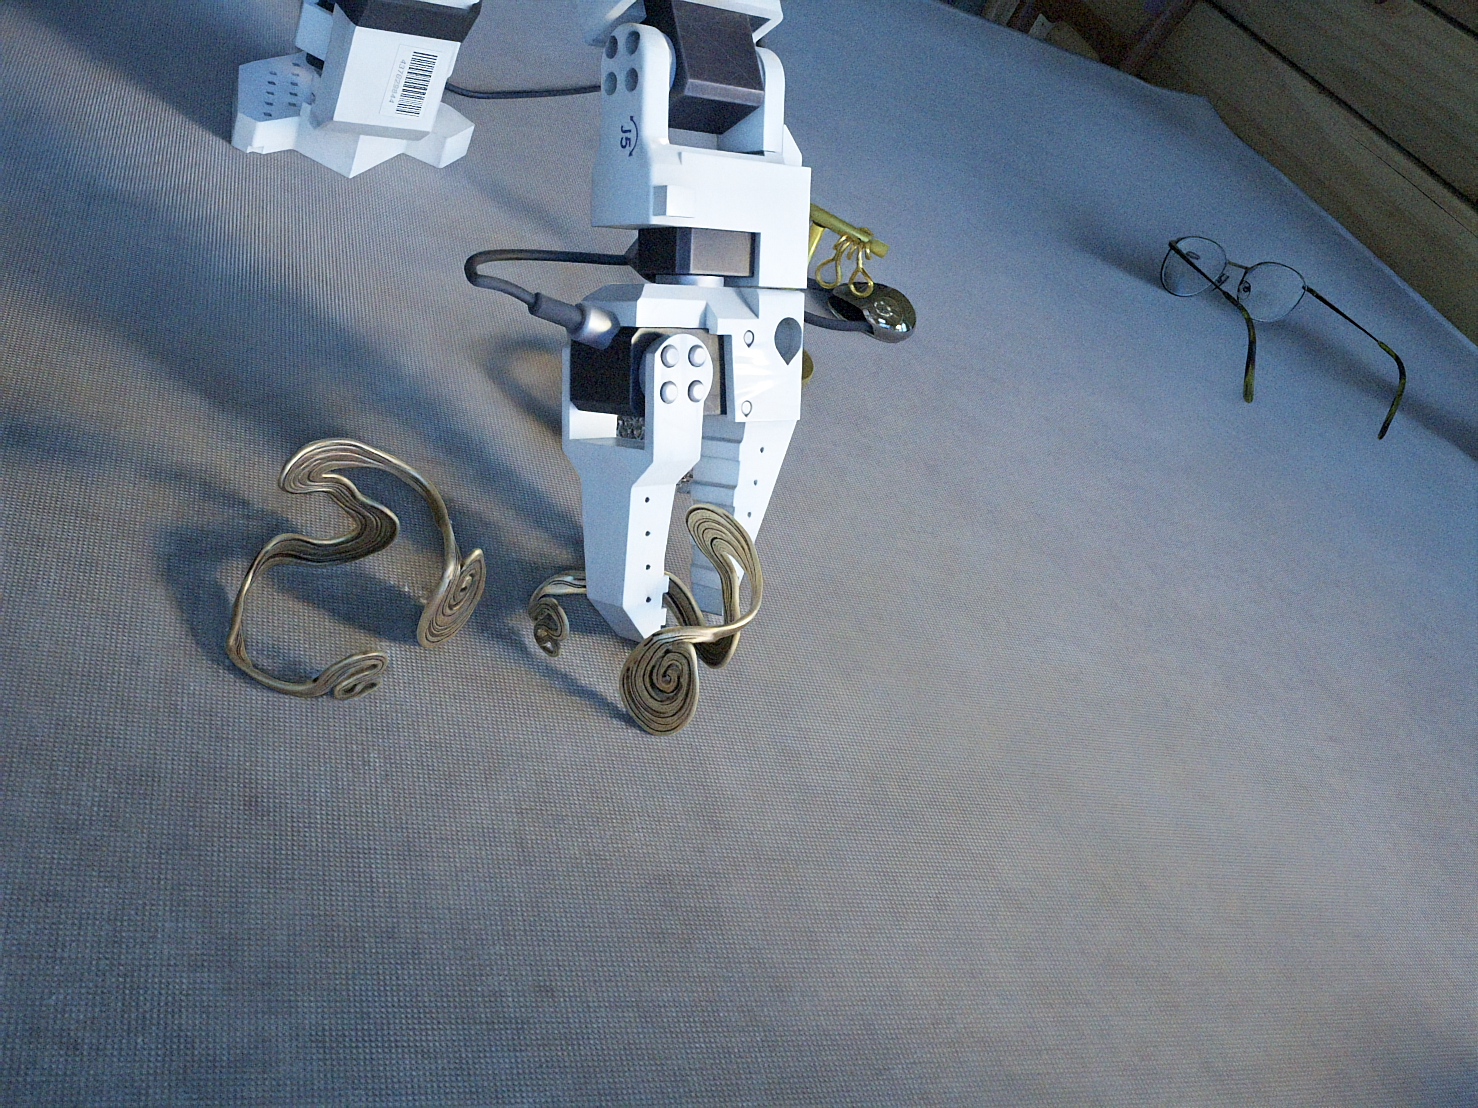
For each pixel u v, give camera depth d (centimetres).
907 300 66.5
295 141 57.4
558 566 43.5
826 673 44.7
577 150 69.4
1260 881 45.4
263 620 36.8
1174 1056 37.8
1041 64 127.3
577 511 46.1
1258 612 60.1
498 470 46.1
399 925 31.4
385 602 39.2
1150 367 78.0
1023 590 53.6
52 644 33.5
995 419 64.5
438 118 62.0
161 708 33.3
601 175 39.2
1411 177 200.4
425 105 55.1
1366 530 72.3
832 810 39.9
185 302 46.4
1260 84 229.2
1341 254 116.6
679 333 38.9
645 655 38.4
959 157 94.5
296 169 56.5
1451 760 56.9
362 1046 28.8
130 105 55.2
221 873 30.6
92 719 32.3
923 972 36.6
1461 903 49.1
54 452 38.5
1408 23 203.7
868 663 46.1
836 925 36.6
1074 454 65.0
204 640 35.5
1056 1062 36.0
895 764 42.6
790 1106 31.8
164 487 39.2
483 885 33.1
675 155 38.0
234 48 63.0
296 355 46.6
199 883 30.2
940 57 114.5
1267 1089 38.2
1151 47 225.5
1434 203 195.9
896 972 36.2
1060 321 77.8
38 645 33.3
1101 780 46.2
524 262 58.1
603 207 39.2
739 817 38.3
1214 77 238.9
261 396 44.1
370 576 39.8
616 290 39.1
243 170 54.7
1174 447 70.5
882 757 42.6
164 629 35.2
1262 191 123.8
